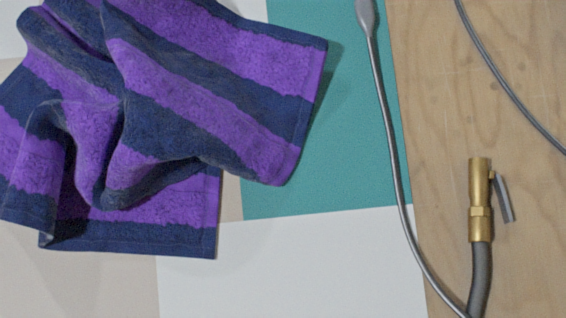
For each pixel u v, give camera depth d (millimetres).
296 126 561
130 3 532
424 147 565
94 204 528
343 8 587
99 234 544
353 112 569
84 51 535
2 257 545
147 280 542
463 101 572
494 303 541
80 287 541
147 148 493
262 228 550
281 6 587
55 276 543
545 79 576
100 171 518
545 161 563
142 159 494
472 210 542
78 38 558
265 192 556
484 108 571
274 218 552
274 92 566
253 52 573
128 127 493
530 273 545
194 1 549
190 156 503
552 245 549
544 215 554
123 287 541
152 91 503
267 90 567
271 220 552
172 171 543
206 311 538
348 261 546
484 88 575
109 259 545
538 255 548
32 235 549
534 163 562
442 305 540
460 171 561
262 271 544
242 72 570
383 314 538
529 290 543
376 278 543
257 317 537
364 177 559
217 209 549
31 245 547
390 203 554
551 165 562
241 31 577
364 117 568
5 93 567
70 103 508
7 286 541
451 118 570
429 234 551
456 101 572
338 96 572
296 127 561
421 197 557
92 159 512
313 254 547
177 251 542
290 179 558
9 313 537
